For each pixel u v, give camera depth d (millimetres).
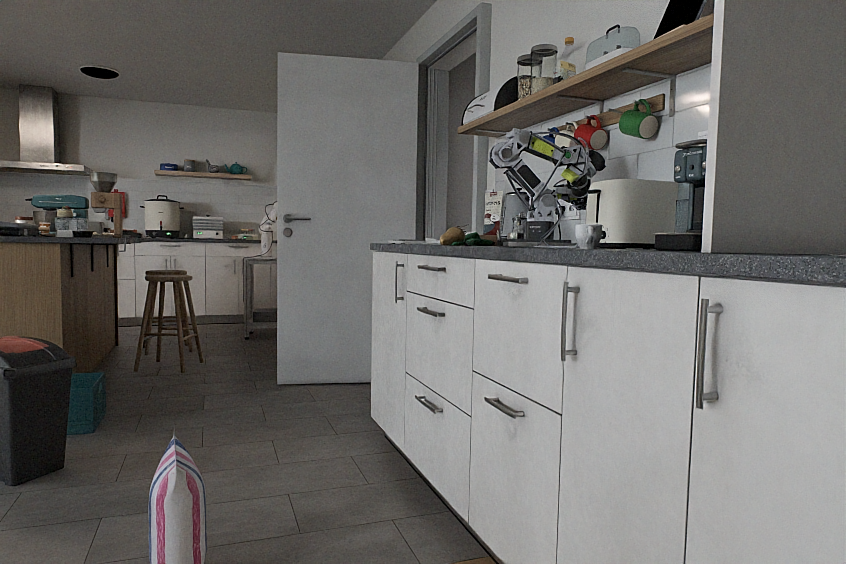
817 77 913
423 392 2040
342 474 2299
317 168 3618
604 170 2058
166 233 6126
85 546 1730
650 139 1842
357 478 2263
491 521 1549
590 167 1850
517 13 2647
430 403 1976
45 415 2206
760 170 887
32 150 5812
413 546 1765
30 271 3005
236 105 6492
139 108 6347
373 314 2661
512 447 1438
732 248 879
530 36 2541
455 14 3312
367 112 3644
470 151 4089
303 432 2793
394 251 2305
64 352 2281
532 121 2433
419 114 3757
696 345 895
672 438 938
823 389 706
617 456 1066
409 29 4073
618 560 1065
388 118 3669
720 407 849
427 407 1910
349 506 2023
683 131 1713
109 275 4644
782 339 756
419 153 3777
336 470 2338
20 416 2117
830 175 938
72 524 1861
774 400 768
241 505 2015
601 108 2064
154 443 2605
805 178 920
